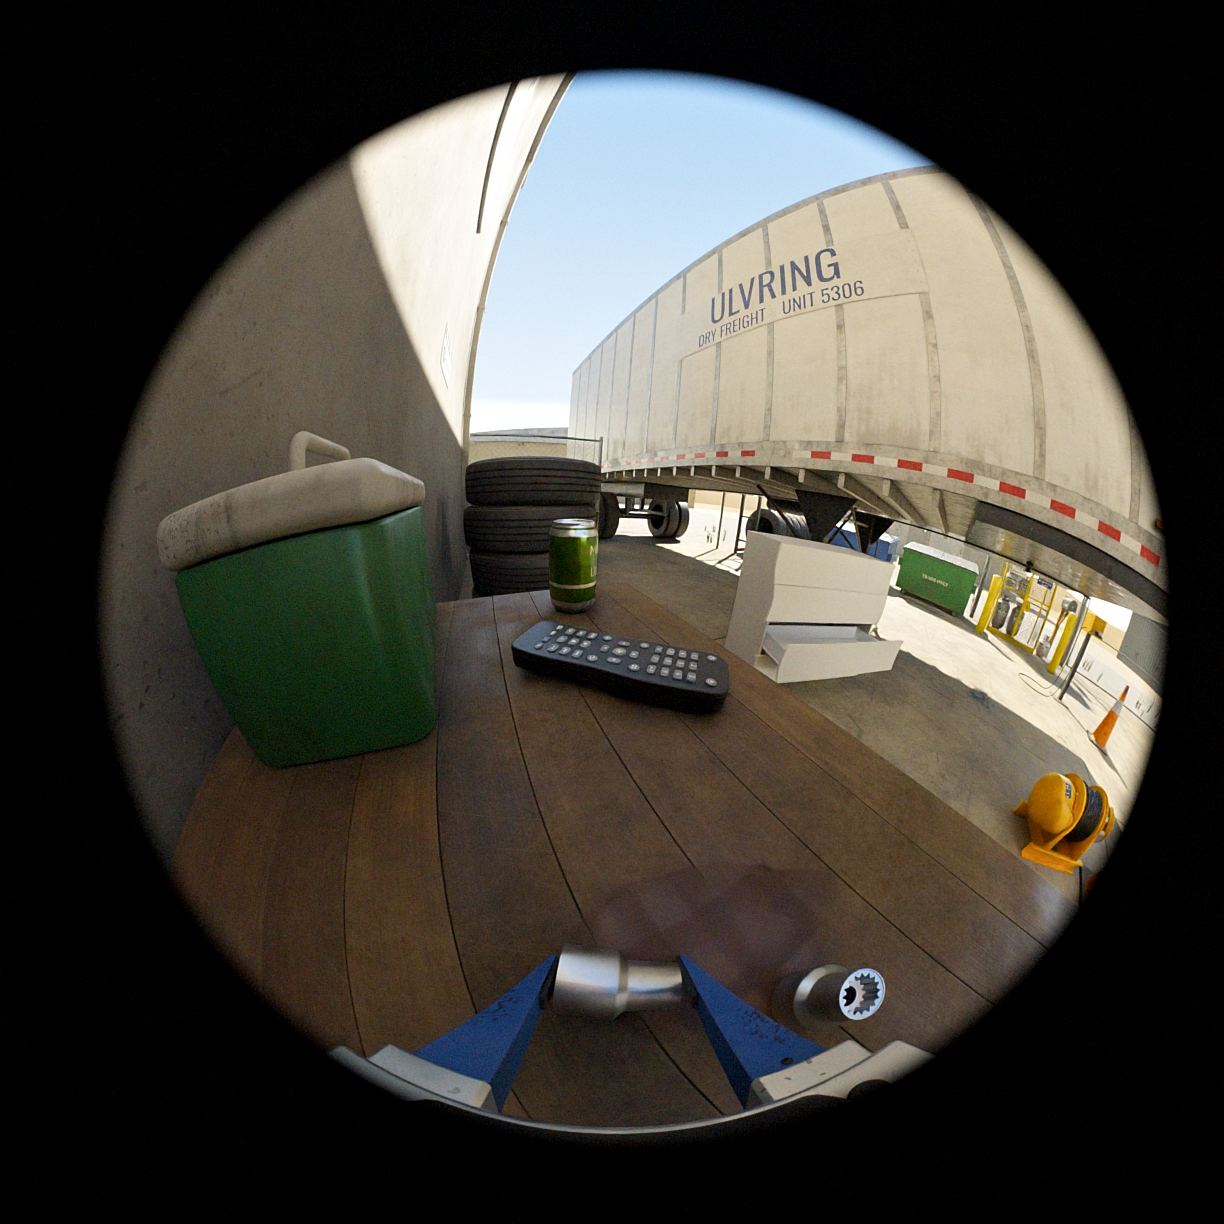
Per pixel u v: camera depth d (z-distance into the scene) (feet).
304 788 0.286
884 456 3.594
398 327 1.366
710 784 0.516
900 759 3.058
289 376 0.417
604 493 17.998
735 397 6.336
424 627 0.716
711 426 7.358
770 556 4.540
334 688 0.361
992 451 1.774
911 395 2.708
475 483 4.830
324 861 0.191
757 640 4.924
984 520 2.258
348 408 1.055
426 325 2.112
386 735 0.453
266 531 0.213
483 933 0.210
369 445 1.524
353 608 0.357
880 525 8.427
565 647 0.808
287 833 0.184
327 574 0.311
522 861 0.337
